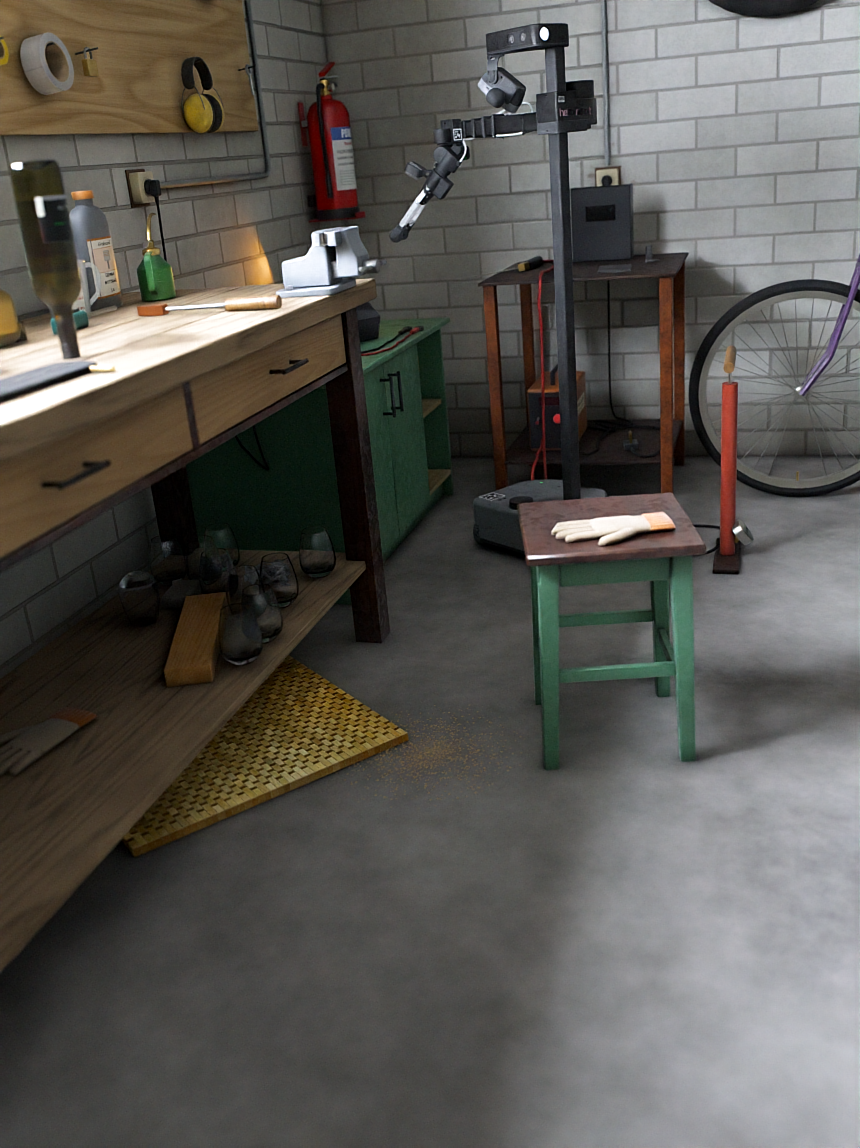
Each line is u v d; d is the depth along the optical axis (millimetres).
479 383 4160
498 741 2211
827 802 1915
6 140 2255
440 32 3735
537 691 2327
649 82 3607
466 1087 1398
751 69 3506
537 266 3656
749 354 3836
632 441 3566
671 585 1973
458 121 2978
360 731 2259
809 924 1627
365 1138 1337
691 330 3863
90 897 1839
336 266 2264
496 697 2389
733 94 3548
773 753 2080
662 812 1930
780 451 3930
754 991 1510
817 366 3362
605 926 1663
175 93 2861
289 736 2262
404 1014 1527
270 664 2132
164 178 2855
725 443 2916
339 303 2271
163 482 2714
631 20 3553
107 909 1804
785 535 3174
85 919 1784
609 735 2195
